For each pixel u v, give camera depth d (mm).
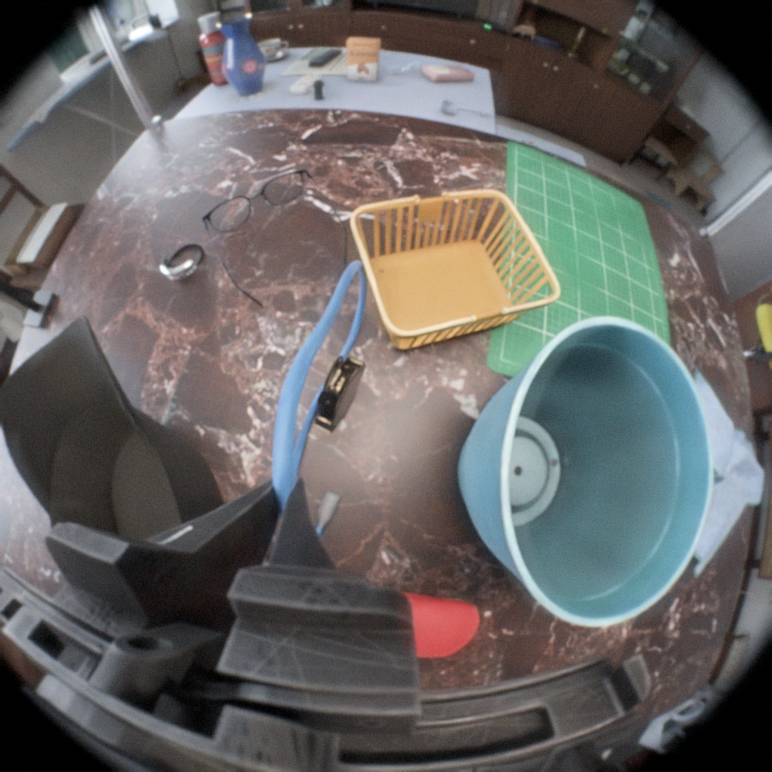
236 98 620
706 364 345
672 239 413
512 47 1133
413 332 239
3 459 257
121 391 180
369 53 558
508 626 253
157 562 51
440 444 301
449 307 334
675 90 861
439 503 286
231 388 306
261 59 522
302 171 336
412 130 427
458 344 328
